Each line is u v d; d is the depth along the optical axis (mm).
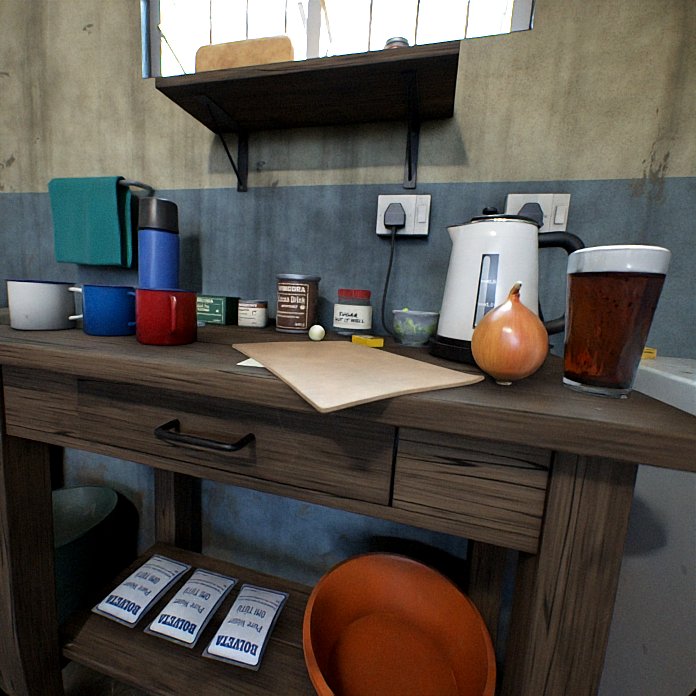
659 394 463
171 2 950
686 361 590
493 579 694
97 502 1068
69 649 639
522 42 691
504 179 725
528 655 341
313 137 822
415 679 620
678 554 406
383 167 788
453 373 395
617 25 647
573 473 311
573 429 271
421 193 772
